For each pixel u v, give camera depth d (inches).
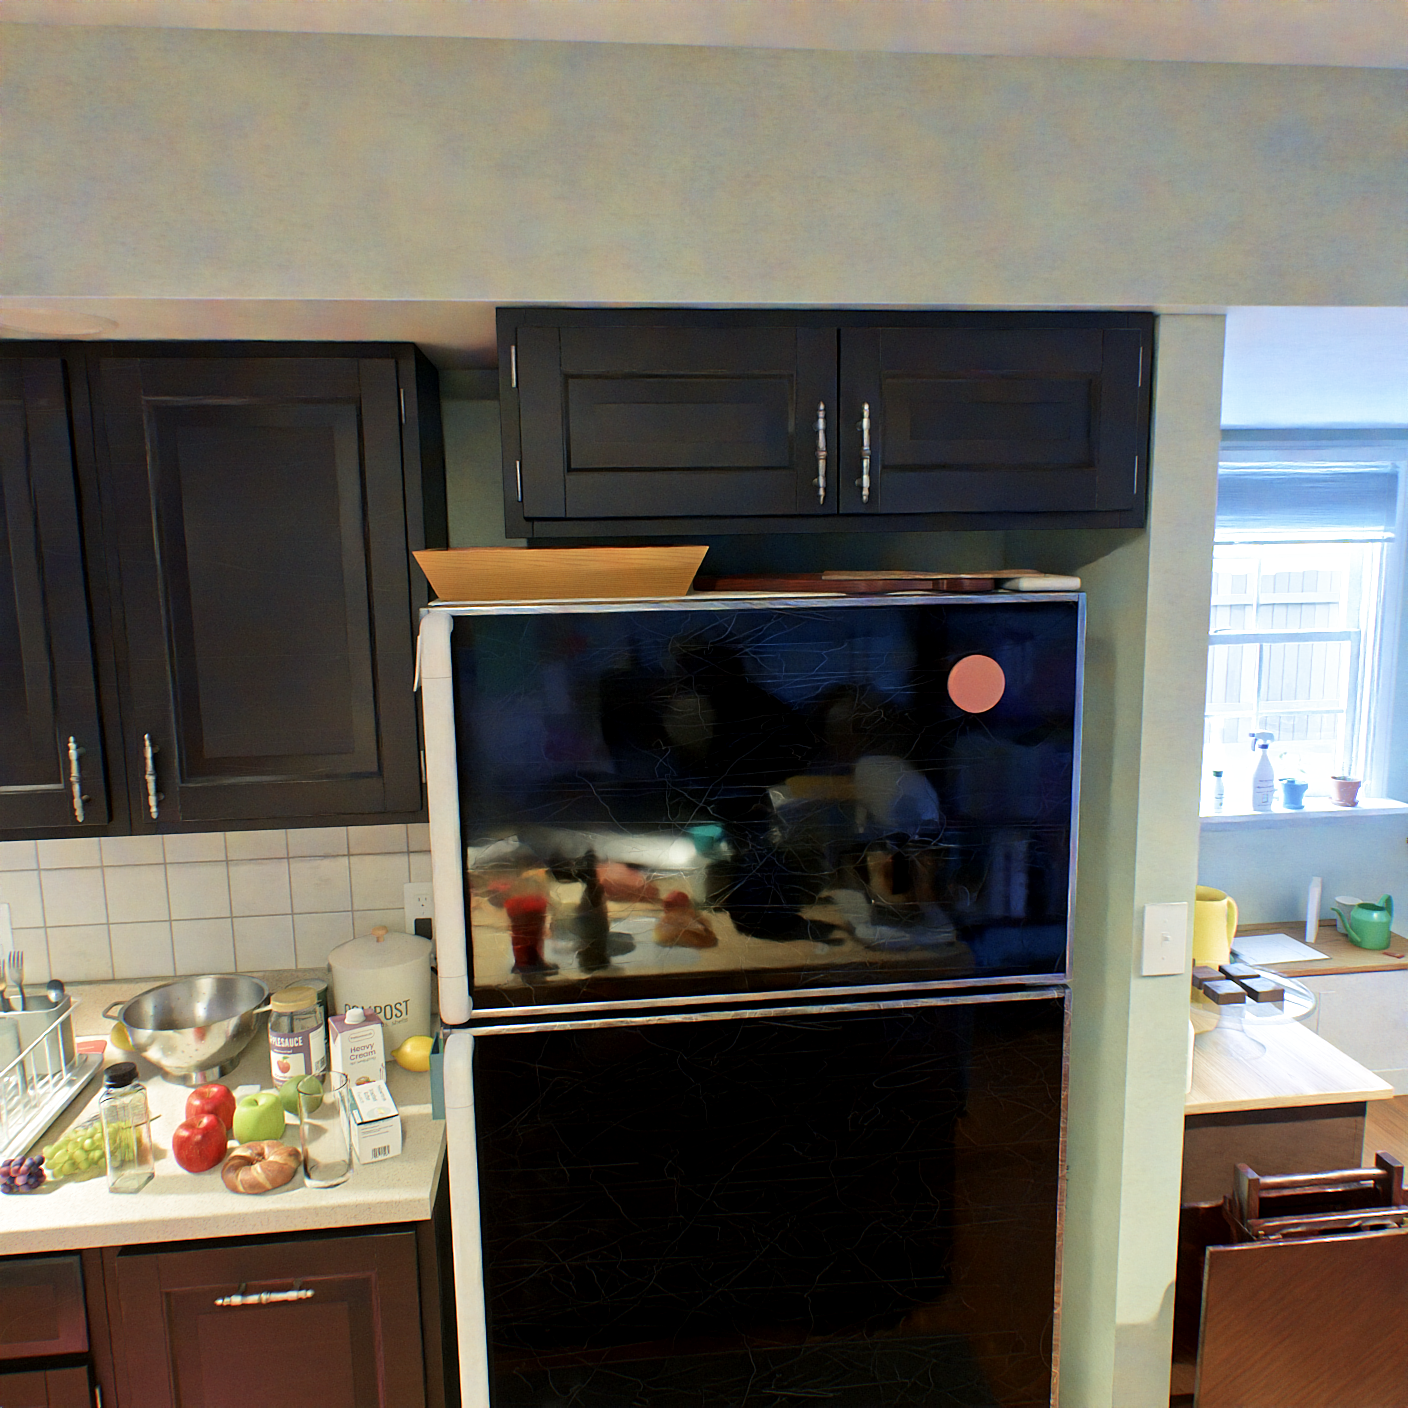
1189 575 65.17
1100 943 72.57
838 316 59.85
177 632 68.20
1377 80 59.72
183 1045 73.04
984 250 58.66
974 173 58.01
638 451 59.11
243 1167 63.41
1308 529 143.69
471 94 54.66
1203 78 58.64
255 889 83.47
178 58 52.94
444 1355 66.12
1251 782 145.68
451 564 53.66
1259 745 145.79
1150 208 59.34
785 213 57.22
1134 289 59.89
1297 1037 84.44
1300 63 58.92
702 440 59.30
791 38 54.94
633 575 55.22
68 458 65.73
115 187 53.46
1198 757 66.96
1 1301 61.03
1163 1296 72.36
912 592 57.30
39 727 67.99
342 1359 63.95
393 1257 63.29
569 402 58.46
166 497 66.95
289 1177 63.45
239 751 69.48
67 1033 75.17
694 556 55.08
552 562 54.28
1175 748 66.70
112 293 54.14
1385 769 151.55
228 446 66.73
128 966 83.23
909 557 85.57
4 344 65.14
